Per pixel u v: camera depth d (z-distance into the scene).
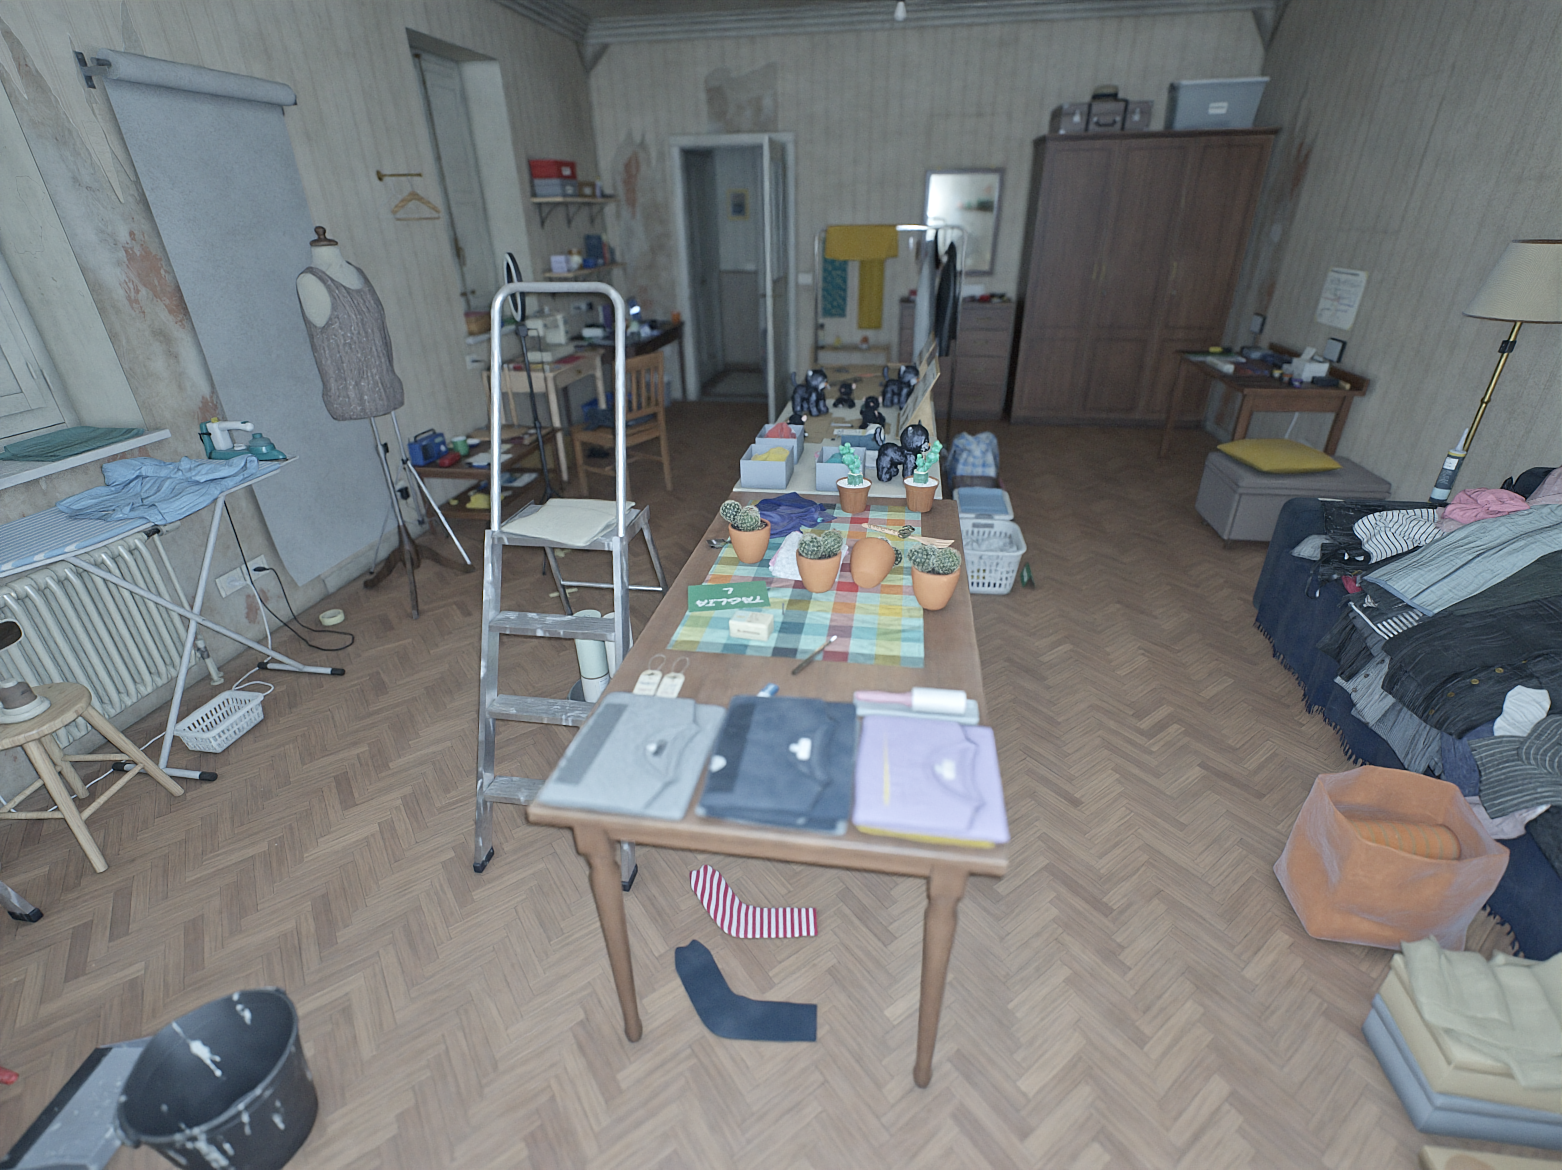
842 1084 1.553
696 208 7.098
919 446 2.588
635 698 1.502
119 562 2.531
